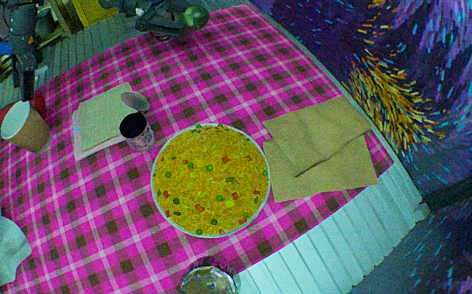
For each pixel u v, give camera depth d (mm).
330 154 415
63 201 377
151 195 391
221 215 336
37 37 1507
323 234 379
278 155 416
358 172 406
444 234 238
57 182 393
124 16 608
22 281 297
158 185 357
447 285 143
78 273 323
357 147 437
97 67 527
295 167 388
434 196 340
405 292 201
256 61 531
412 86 328
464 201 254
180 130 445
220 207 332
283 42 569
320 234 367
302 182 404
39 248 333
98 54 551
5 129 334
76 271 324
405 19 269
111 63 531
